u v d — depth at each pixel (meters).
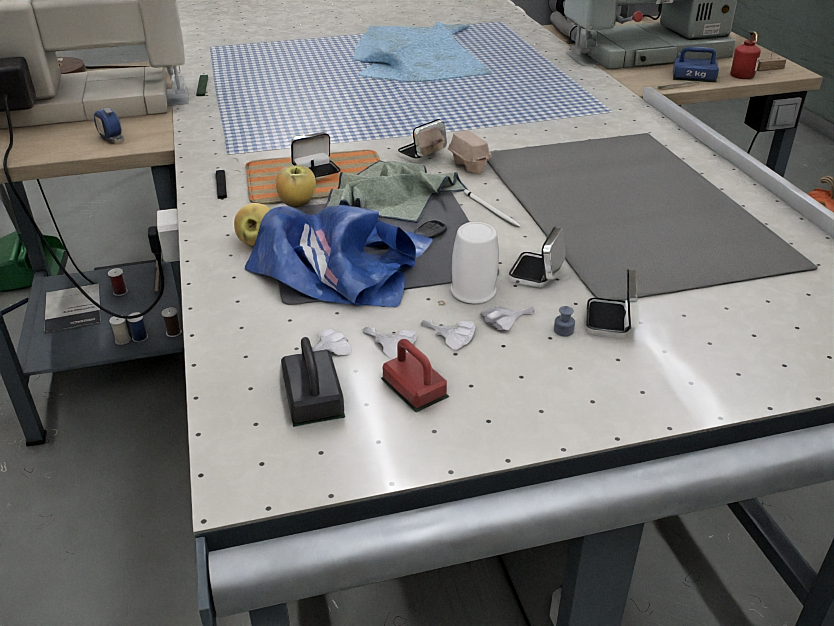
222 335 1.241
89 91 1.977
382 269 1.336
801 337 1.226
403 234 1.381
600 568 1.256
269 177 1.682
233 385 1.144
